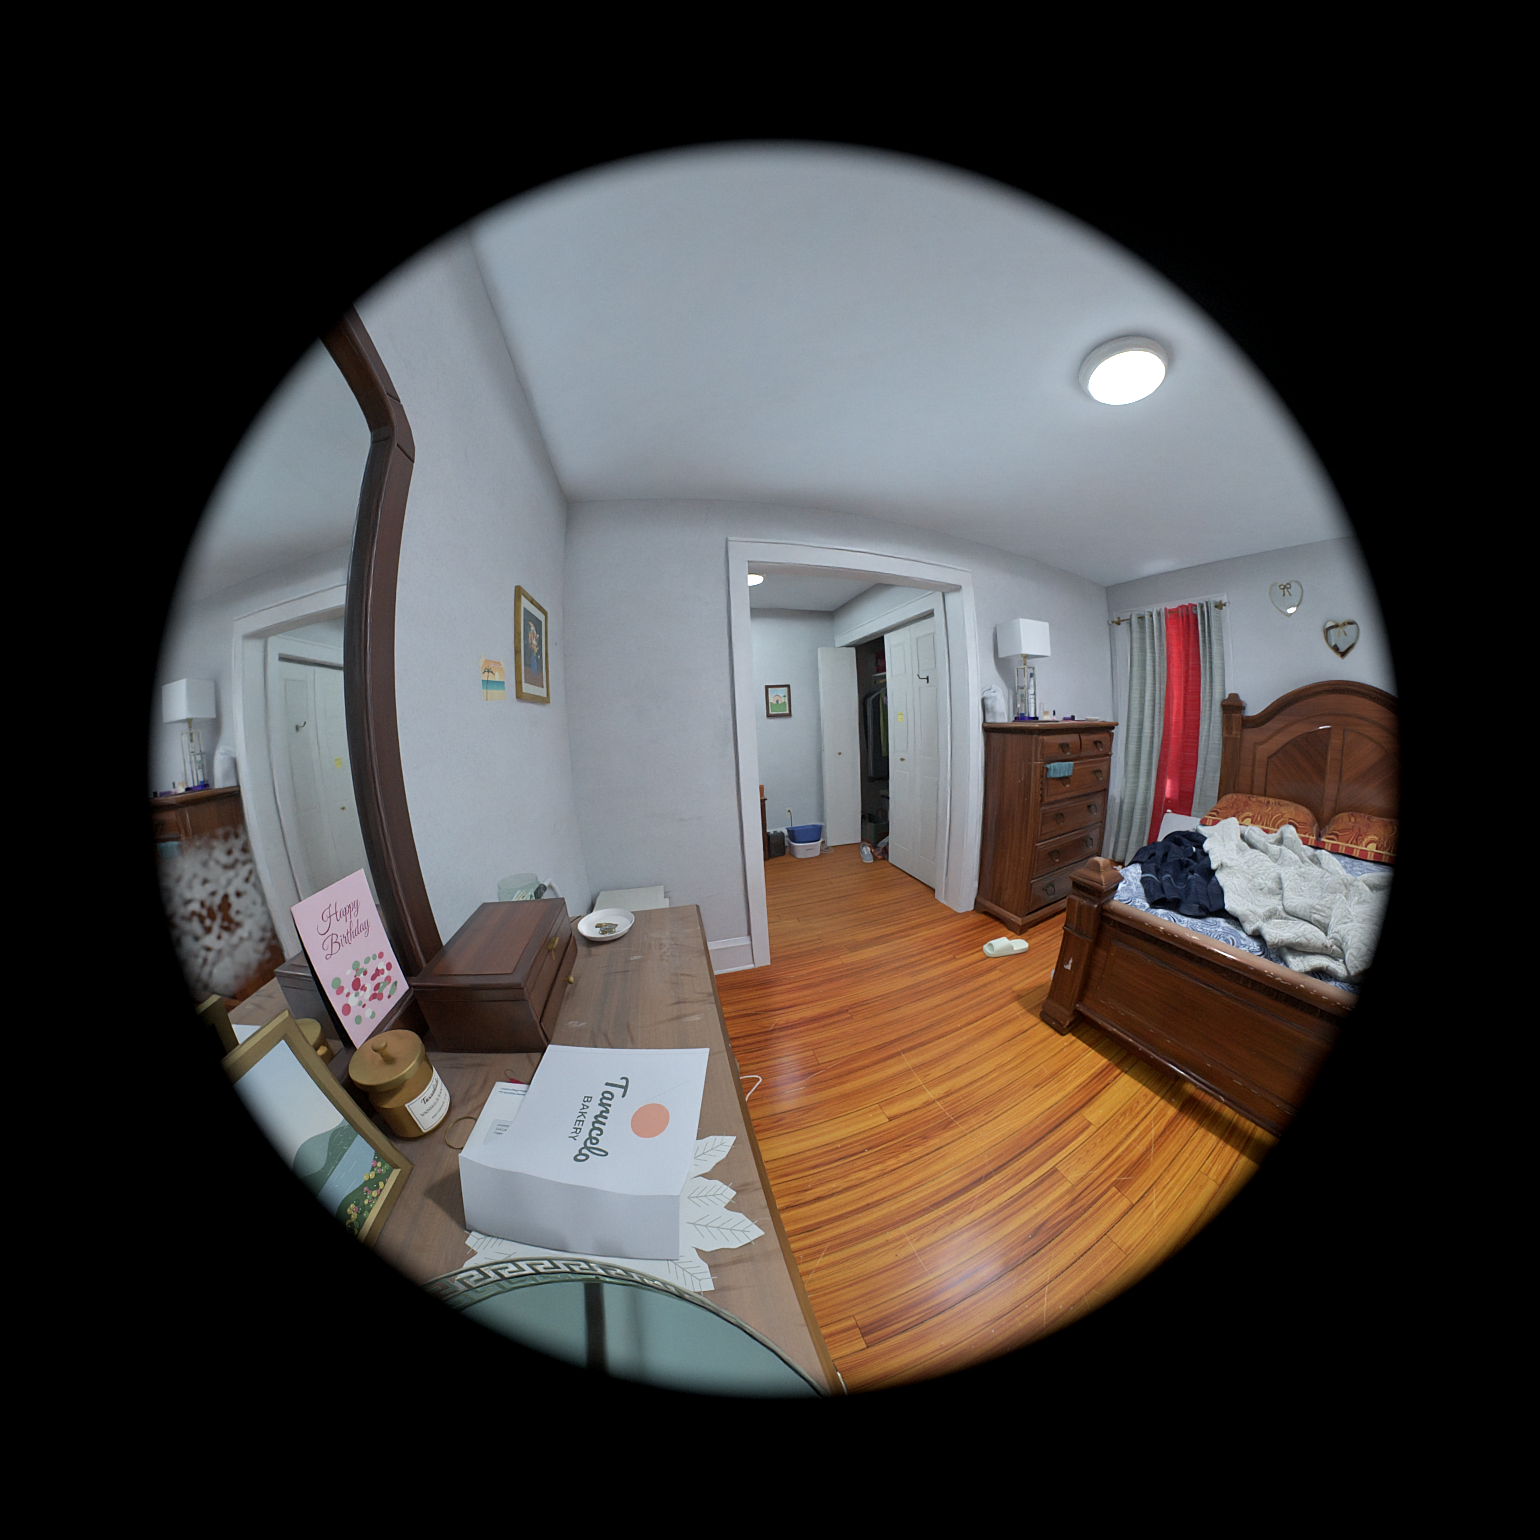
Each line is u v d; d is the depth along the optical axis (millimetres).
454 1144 215
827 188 285
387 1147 160
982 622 2129
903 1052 1268
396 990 324
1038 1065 1047
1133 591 2258
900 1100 1043
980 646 2140
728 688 1769
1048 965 1613
